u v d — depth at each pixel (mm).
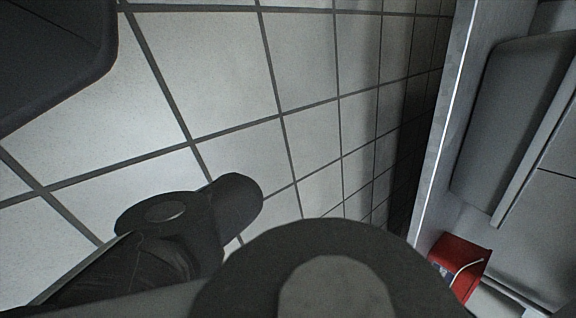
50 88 88
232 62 297
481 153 483
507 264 1025
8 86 76
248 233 437
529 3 485
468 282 722
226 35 279
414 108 750
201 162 319
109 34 102
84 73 101
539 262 911
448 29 706
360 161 632
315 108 435
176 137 284
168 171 293
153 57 238
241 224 63
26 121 95
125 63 224
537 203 819
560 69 326
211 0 254
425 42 635
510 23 430
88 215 249
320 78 414
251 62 314
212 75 286
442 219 752
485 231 1032
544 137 365
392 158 778
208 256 54
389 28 498
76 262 257
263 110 357
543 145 372
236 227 61
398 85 620
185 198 55
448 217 841
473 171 516
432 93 810
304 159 468
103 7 97
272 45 326
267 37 316
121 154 250
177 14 237
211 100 297
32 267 230
